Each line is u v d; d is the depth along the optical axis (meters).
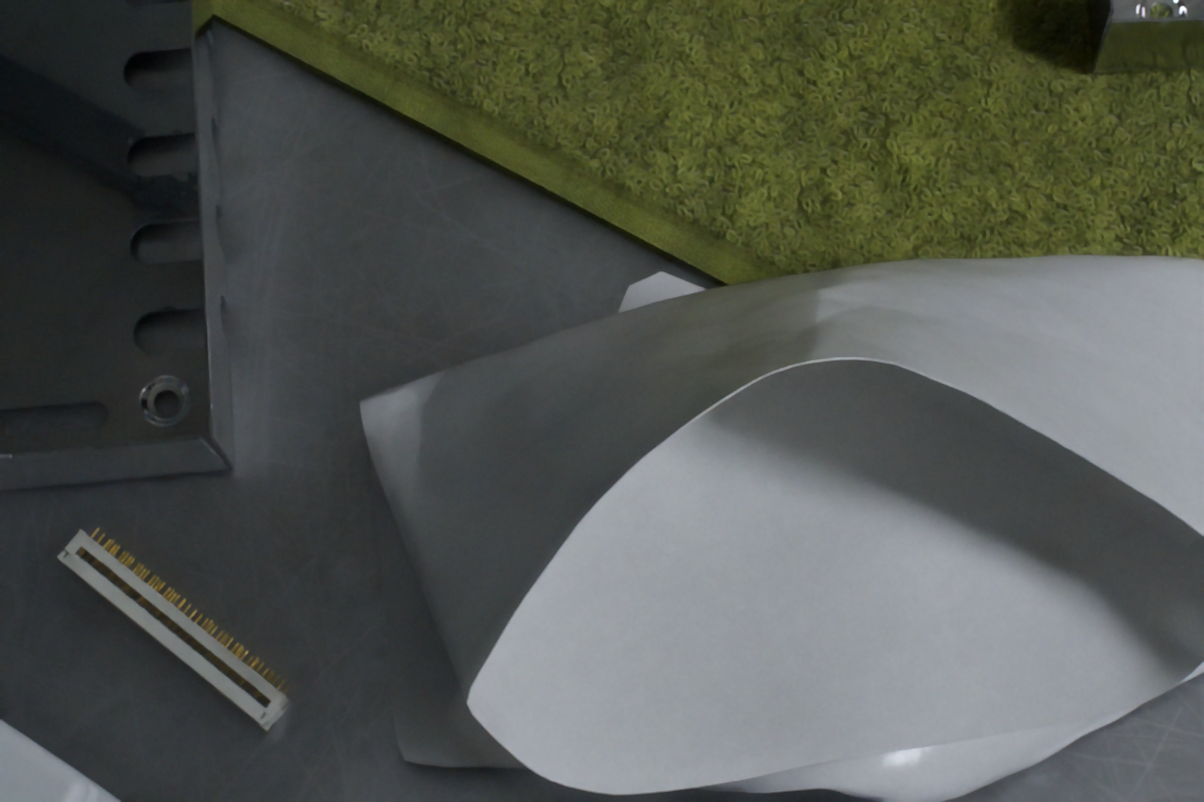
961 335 0.471
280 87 0.563
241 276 0.550
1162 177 0.548
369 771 0.519
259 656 0.527
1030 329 0.485
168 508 0.536
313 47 0.561
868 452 0.516
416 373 0.543
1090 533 0.508
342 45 0.561
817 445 0.518
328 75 0.560
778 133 0.552
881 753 0.487
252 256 0.552
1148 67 0.550
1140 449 0.466
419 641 0.518
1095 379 0.477
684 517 0.520
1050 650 0.496
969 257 0.544
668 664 0.505
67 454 0.512
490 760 0.508
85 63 0.560
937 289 0.490
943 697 0.492
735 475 0.520
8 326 0.545
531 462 0.478
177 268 0.547
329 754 0.521
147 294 0.546
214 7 0.564
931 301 0.483
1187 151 0.549
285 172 0.557
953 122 0.552
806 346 0.451
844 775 0.487
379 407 0.528
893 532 0.510
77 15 0.563
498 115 0.555
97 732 0.523
